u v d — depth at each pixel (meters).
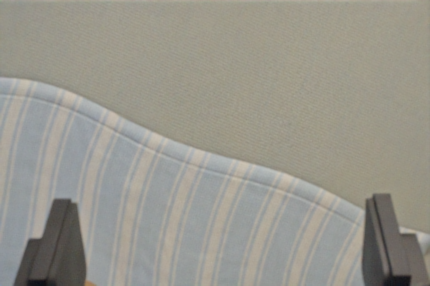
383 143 0.463
